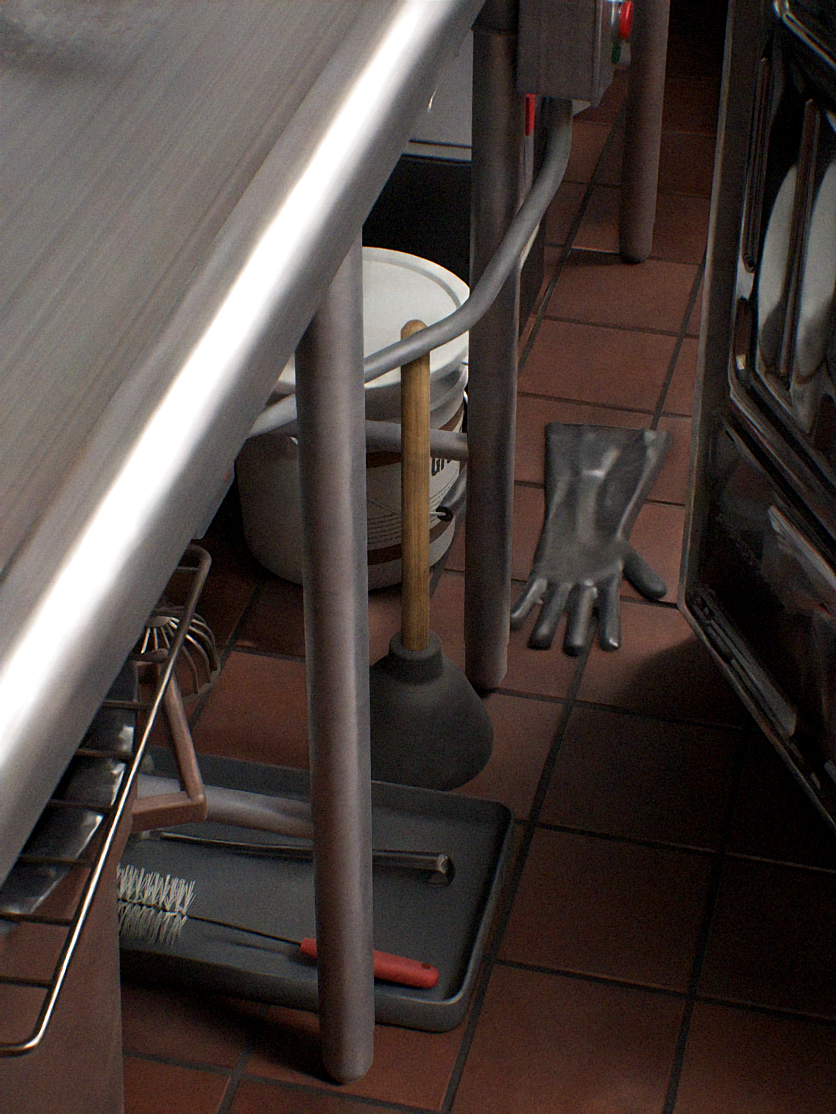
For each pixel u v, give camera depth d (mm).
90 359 946
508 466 1964
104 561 739
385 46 1026
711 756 2042
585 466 2373
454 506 2188
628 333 2593
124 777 1274
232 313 851
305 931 1870
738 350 1925
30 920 1190
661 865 1936
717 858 1945
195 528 813
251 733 2065
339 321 1346
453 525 2278
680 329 2603
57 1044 1323
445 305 2176
